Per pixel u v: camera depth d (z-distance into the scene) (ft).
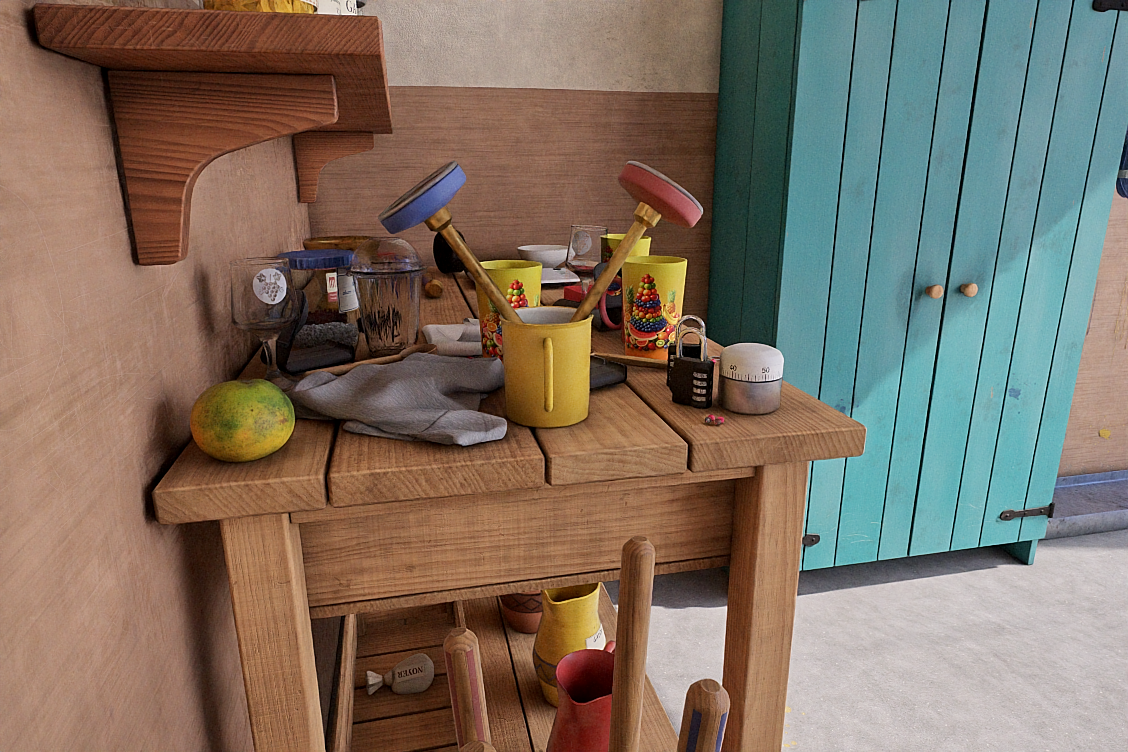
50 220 1.443
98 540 1.561
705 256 6.375
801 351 5.405
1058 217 5.583
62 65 1.542
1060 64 5.232
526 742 3.750
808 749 4.541
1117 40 5.280
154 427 1.944
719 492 2.537
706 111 6.027
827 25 4.780
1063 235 5.638
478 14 5.450
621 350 3.154
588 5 5.600
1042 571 6.510
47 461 1.367
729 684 2.682
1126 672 5.217
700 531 2.564
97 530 1.559
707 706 1.424
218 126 1.821
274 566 2.055
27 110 1.382
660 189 2.075
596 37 5.677
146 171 1.813
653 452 2.094
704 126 6.057
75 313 1.524
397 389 2.251
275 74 1.819
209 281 2.595
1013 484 6.217
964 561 6.679
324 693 4.723
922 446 5.928
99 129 1.713
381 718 3.890
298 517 2.059
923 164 5.208
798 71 4.823
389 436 2.140
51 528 1.365
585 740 3.132
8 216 1.290
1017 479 6.212
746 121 5.543
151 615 1.833
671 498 2.501
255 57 1.558
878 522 6.006
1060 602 6.050
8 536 1.222
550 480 2.051
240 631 2.086
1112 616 5.861
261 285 2.419
